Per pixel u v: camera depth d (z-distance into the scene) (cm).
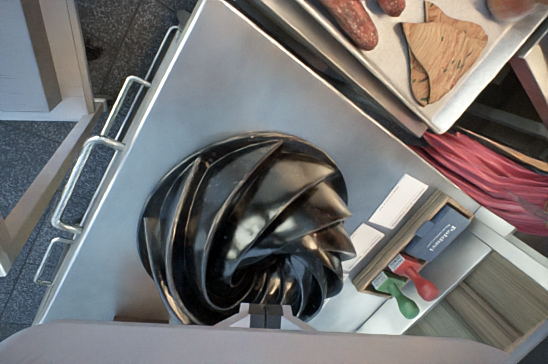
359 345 11.3
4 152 95.2
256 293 30.5
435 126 60.3
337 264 28.3
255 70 24.7
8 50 58.3
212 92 24.4
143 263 30.6
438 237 43.7
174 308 27.4
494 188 79.2
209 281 25.2
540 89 61.4
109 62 91.9
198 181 26.3
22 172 100.1
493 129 134.1
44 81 64.1
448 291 48.3
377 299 54.2
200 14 21.2
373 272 45.2
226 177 25.0
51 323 11.4
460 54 52.7
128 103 99.9
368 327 56.5
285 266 31.2
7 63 59.3
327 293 33.2
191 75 23.2
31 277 122.3
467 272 46.9
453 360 10.7
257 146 27.3
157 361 9.5
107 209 26.8
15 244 37.8
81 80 73.5
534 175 75.0
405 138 152.8
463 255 48.2
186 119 24.9
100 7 84.2
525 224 84.2
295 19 42.5
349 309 52.6
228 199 23.1
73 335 10.6
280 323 15.4
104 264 29.9
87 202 113.4
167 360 9.6
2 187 100.5
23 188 102.9
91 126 75.6
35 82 62.4
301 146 29.6
